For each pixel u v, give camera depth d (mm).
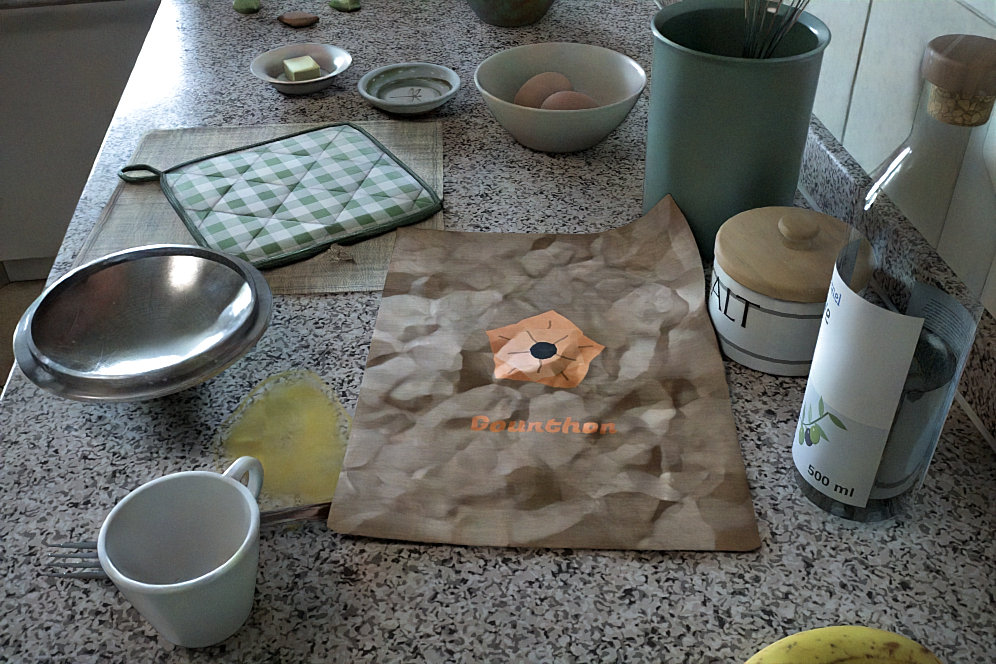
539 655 459
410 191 788
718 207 690
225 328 596
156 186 815
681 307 657
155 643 465
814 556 503
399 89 945
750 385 610
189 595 417
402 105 885
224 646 464
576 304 677
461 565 501
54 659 458
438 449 566
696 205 695
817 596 483
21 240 2157
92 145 2048
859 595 483
